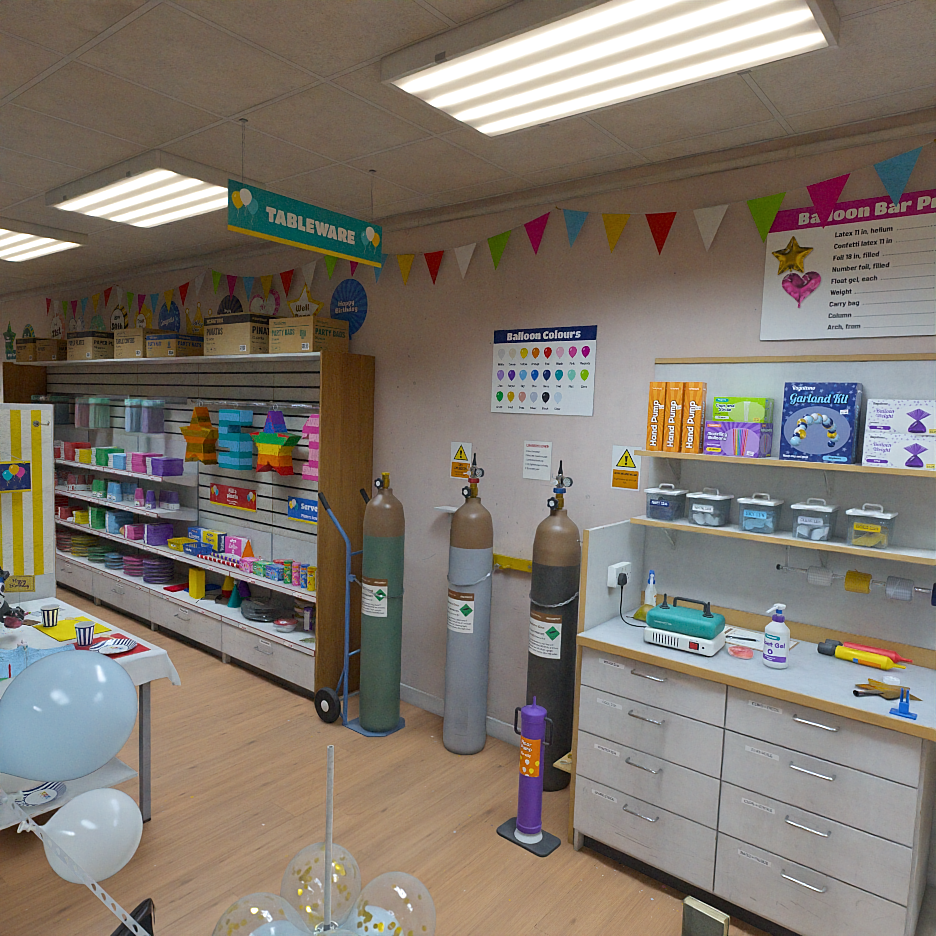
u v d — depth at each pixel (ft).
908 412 8.017
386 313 14.029
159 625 17.938
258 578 15.258
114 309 21.112
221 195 11.967
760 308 9.564
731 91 8.022
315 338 13.940
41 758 3.301
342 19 6.804
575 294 11.335
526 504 12.125
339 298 14.790
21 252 17.487
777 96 8.109
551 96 7.756
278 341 14.574
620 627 9.664
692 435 9.648
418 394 13.589
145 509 18.333
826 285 9.014
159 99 8.783
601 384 11.118
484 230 12.415
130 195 12.168
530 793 9.568
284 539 16.354
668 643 8.834
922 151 8.340
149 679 9.540
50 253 17.477
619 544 10.060
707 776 8.291
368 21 6.823
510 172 11.010
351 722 13.107
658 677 8.618
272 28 7.015
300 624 15.311
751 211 9.386
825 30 6.246
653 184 10.431
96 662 3.563
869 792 7.226
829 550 8.493
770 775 7.837
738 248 9.709
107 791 3.115
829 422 8.550
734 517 9.874
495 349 12.360
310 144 10.121
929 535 8.439
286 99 8.646
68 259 19.453
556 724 10.884
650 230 10.493
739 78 7.709
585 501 11.397
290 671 14.269
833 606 9.133
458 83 7.524
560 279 11.496
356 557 14.323
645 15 6.123
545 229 11.631
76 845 2.917
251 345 15.225
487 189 11.903
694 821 8.437
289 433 15.526
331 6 6.589
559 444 11.654
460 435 12.978
